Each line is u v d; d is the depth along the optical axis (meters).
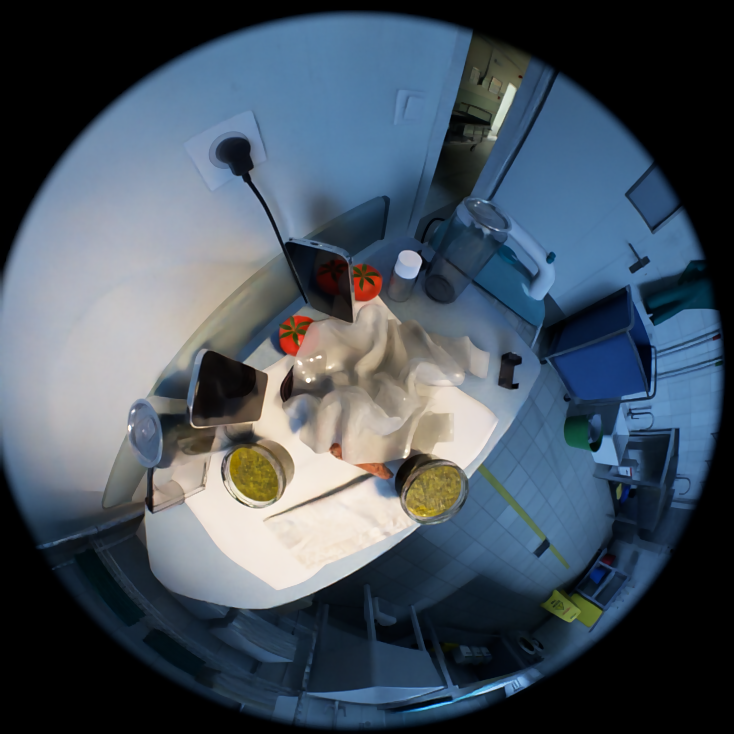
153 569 0.196
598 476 0.927
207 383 0.156
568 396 1.088
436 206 1.449
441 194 1.494
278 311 0.454
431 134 0.242
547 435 1.101
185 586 0.198
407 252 0.231
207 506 0.251
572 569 0.746
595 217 0.372
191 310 0.276
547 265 0.208
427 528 1.015
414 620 0.686
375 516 0.253
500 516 1.007
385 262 0.325
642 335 0.458
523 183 0.603
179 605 0.282
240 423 0.222
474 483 1.063
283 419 0.280
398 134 0.220
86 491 0.162
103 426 0.203
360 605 0.879
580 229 0.512
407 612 0.850
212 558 0.229
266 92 0.063
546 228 0.712
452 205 1.463
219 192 0.161
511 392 0.287
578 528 0.894
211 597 0.200
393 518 0.252
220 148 0.097
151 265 0.161
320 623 0.728
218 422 0.177
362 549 0.245
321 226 0.352
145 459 0.108
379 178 0.320
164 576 0.196
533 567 0.862
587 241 0.520
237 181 0.165
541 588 0.758
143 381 0.266
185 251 0.192
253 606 0.206
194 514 0.247
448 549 0.976
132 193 0.071
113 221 0.074
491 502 1.032
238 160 0.119
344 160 0.234
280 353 0.297
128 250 0.117
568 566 0.777
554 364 1.050
